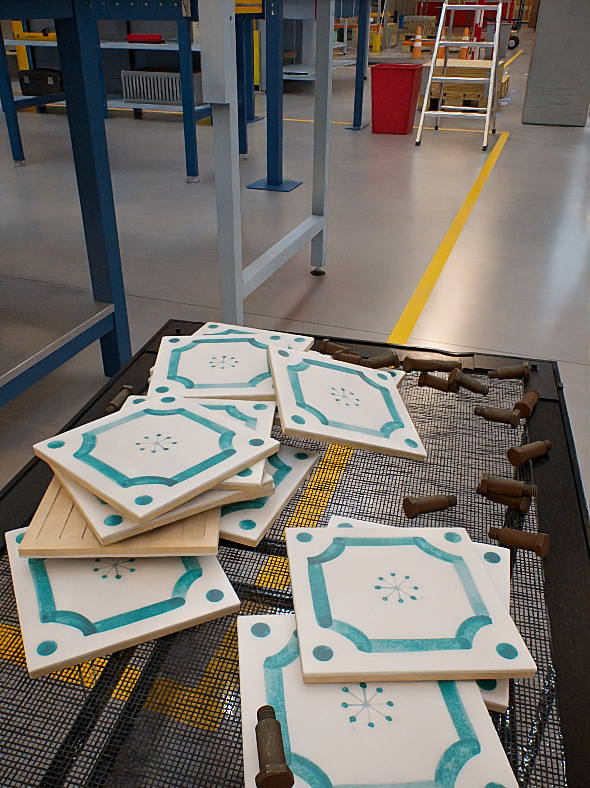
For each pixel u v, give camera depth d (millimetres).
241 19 3577
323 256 2242
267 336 713
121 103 5147
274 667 377
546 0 4761
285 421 553
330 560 449
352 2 6952
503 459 594
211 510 488
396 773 326
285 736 340
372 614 406
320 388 616
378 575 438
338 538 471
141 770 351
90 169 1340
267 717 338
